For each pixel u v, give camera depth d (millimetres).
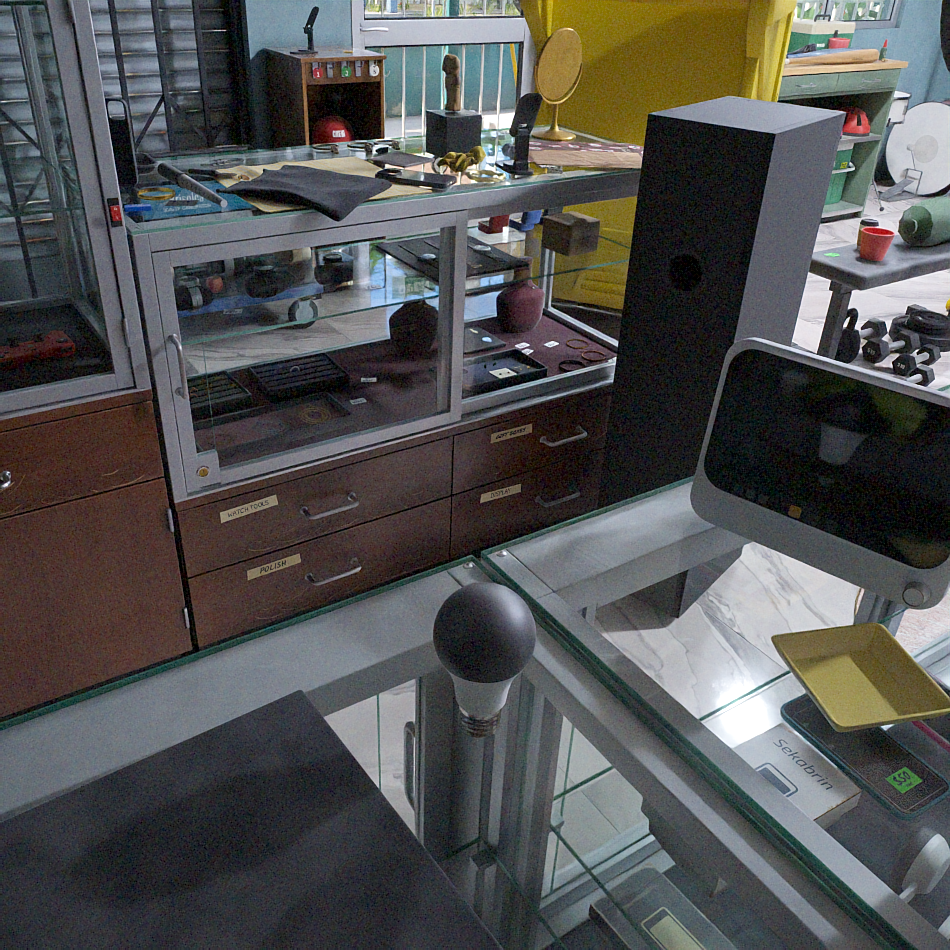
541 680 631
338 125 3665
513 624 497
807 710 921
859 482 675
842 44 4854
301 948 434
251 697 590
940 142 5673
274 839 485
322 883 464
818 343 3652
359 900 456
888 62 4856
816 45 4752
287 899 455
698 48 2967
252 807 502
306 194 1619
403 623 658
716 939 944
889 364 3493
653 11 2967
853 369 662
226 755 533
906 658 608
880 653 625
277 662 619
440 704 754
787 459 707
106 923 441
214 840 483
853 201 5359
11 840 479
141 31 3534
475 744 753
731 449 735
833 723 554
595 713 588
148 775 518
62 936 435
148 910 448
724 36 2921
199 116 3810
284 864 472
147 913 446
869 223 3226
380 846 484
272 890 459
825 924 467
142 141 3733
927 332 3623
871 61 4802
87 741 554
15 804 513
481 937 442
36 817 492
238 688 596
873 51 4772
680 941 941
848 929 465
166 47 3619
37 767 536
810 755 824
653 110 3114
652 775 547
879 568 686
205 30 3658
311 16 3461
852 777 855
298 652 628
